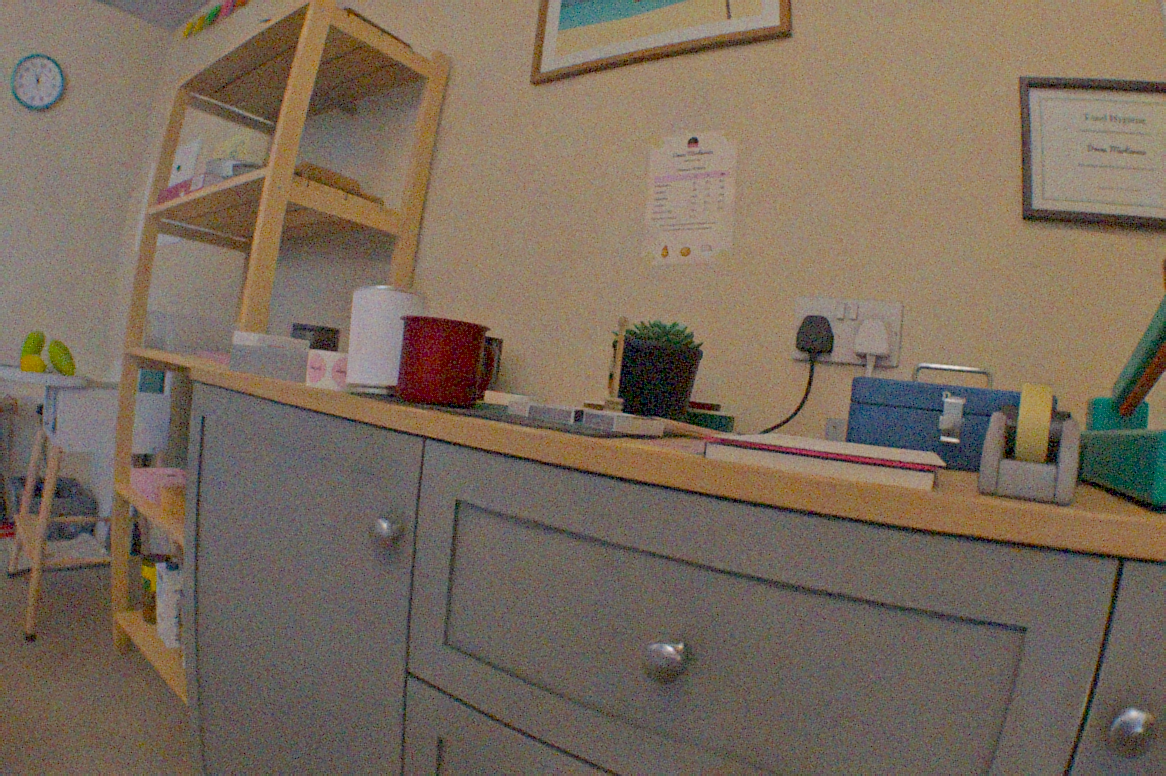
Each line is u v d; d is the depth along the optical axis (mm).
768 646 376
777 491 375
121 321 2323
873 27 797
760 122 883
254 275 938
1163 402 575
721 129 916
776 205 862
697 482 403
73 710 987
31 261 2102
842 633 352
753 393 859
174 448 1862
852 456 359
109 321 2439
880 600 339
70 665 1146
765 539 380
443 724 509
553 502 467
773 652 374
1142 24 591
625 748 415
